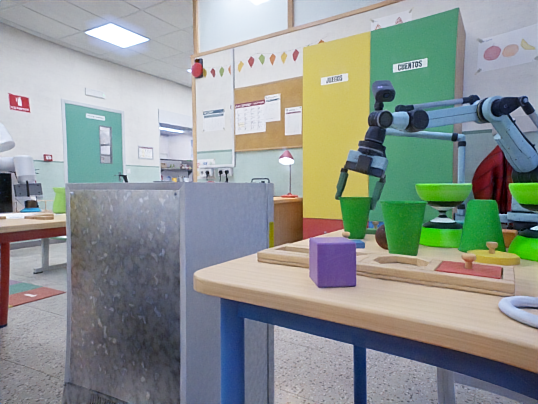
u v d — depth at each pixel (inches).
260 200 47.49
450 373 38.35
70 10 173.66
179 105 288.43
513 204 43.20
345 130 97.74
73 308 44.04
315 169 102.95
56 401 59.06
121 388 40.29
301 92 124.73
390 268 20.43
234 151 141.22
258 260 25.33
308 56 102.94
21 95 198.47
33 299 108.22
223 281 20.30
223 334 22.15
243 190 43.93
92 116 228.99
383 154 38.75
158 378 37.58
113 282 40.50
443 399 38.77
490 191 92.25
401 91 89.68
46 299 108.75
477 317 14.93
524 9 92.71
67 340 44.67
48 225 54.79
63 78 215.01
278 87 129.63
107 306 41.11
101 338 41.74
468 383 54.09
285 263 24.13
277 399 56.83
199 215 36.95
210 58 147.09
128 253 39.19
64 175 215.27
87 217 42.29
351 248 18.97
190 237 35.85
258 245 47.22
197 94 151.70
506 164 90.33
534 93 91.47
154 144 268.65
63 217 62.63
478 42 97.11
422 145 87.50
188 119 295.70
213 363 39.44
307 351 72.70
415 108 39.44
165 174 404.90
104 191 40.71
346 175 36.82
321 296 17.50
